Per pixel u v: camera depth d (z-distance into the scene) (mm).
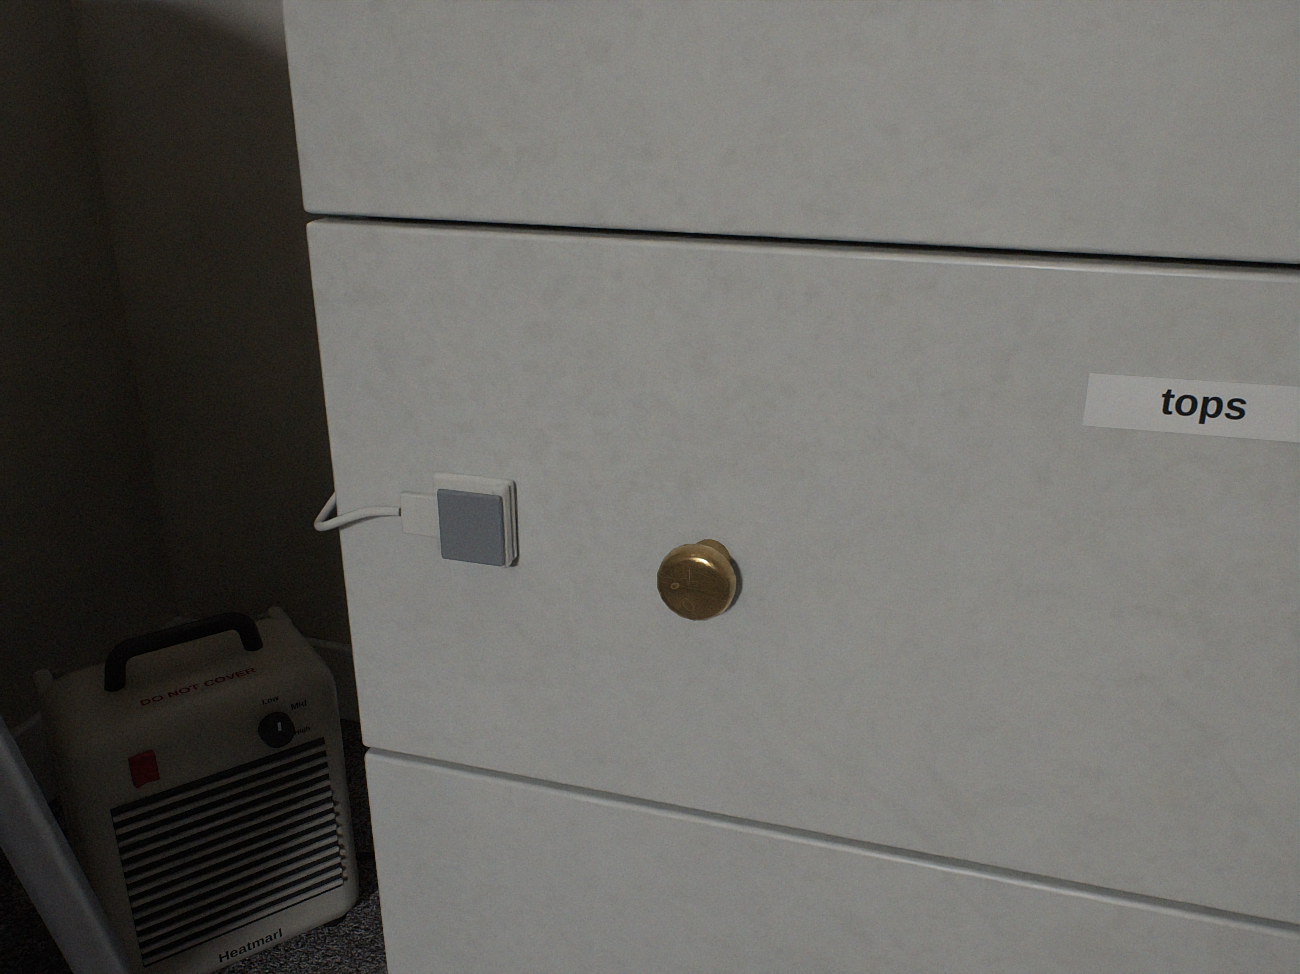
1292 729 395
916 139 362
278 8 956
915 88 356
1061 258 369
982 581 409
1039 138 351
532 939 538
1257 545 376
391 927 563
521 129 398
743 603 440
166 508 1190
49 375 1034
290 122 990
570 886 519
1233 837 416
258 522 1161
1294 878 415
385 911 561
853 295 385
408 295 434
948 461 396
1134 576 392
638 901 510
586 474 440
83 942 468
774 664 446
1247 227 343
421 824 532
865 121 364
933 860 460
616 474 436
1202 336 358
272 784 837
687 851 492
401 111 409
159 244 1075
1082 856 437
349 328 447
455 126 405
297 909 886
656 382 418
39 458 1033
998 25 343
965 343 380
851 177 372
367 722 519
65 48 1010
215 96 1002
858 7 353
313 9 404
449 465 457
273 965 891
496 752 503
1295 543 372
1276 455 364
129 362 1129
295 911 885
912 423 395
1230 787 409
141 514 1169
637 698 471
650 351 414
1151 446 375
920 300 379
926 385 389
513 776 512
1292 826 408
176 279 1083
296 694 829
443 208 417
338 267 439
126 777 771
